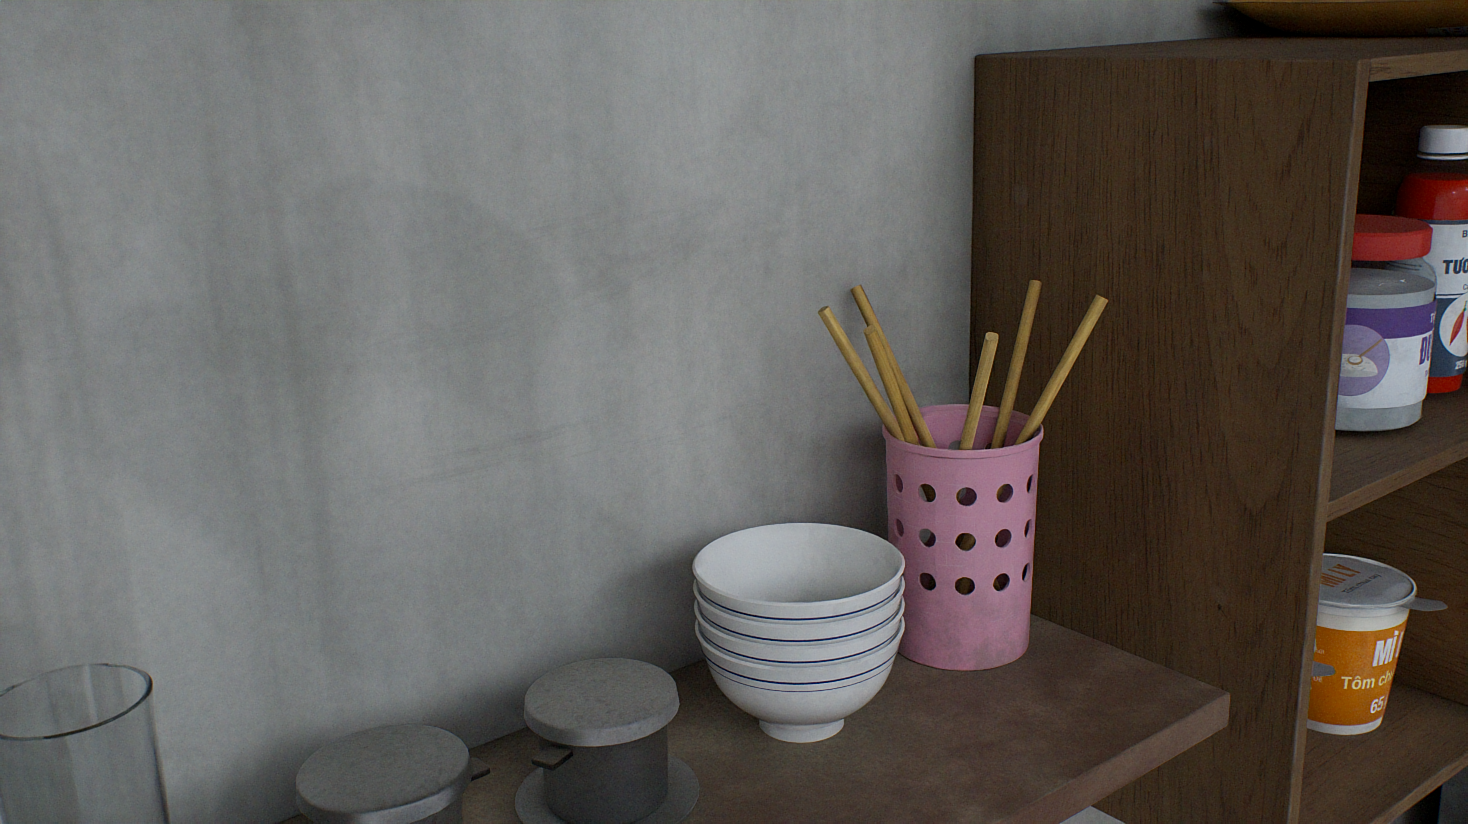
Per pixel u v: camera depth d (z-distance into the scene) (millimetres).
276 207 640
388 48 658
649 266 778
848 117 849
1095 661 842
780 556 809
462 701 759
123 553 629
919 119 887
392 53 660
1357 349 881
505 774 740
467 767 618
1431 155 948
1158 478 859
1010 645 838
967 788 712
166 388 626
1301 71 735
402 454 706
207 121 613
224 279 632
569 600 791
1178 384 834
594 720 658
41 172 576
